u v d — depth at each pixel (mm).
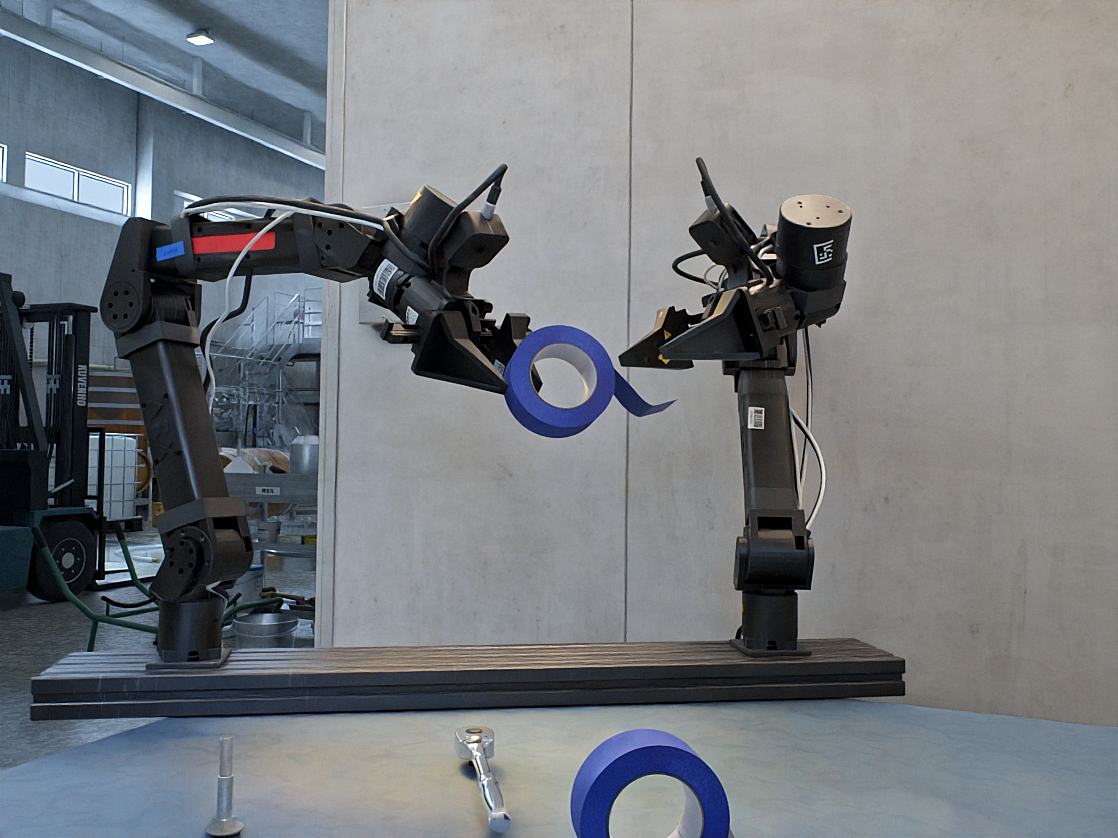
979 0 1189
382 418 1519
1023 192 1161
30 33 14497
